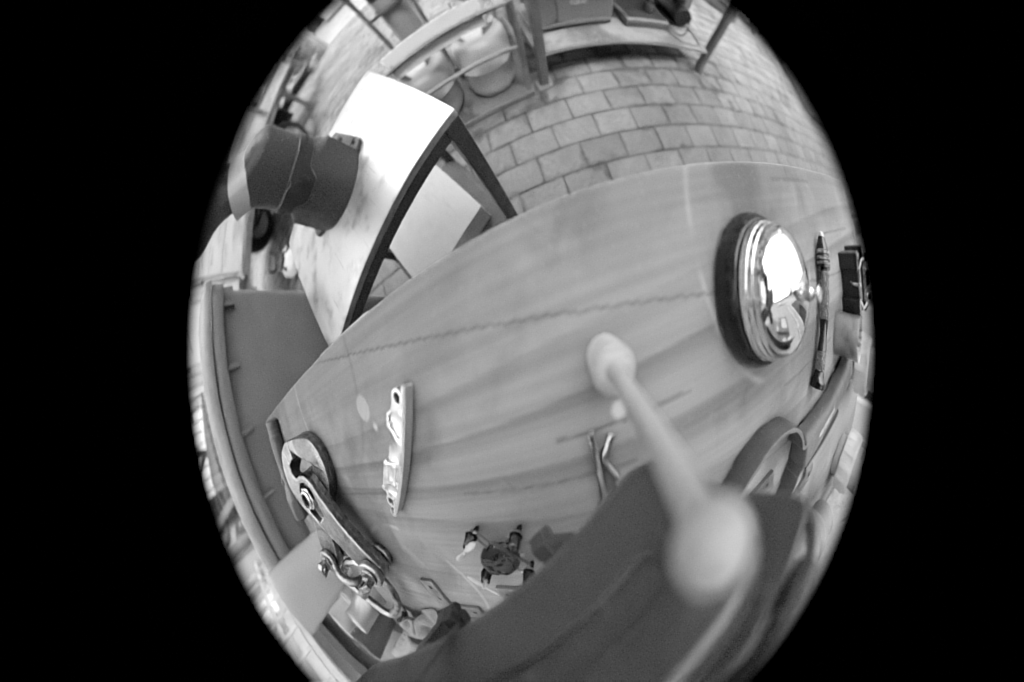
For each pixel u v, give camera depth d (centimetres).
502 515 14.6
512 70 69.3
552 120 82.5
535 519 14.3
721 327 10.4
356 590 16.7
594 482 13.2
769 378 10.3
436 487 15.1
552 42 57.4
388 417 14.0
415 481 15.4
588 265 11.5
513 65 68.1
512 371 12.9
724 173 9.0
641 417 5.1
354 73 85.2
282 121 54.6
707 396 11.4
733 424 11.3
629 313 11.5
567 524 14.0
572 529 14.0
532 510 14.2
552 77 77.6
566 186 87.3
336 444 17.0
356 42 76.2
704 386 11.3
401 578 19.3
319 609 24.1
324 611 24.5
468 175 71.2
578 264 11.5
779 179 7.5
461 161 91.0
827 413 6.8
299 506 20.4
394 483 14.9
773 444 8.7
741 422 11.1
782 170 7.1
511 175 89.4
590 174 84.7
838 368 6.8
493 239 11.9
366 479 16.7
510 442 13.6
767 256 6.4
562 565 6.9
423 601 19.6
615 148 80.8
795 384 9.7
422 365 13.7
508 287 12.2
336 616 17.5
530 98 81.5
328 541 16.2
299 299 41.7
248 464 15.9
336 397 15.8
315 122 96.9
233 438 13.1
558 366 12.5
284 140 10.4
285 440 21.0
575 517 13.8
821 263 6.5
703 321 10.8
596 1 37.5
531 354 12.6
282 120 53.8
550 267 11.8
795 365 9.5
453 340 13.1
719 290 9.8
